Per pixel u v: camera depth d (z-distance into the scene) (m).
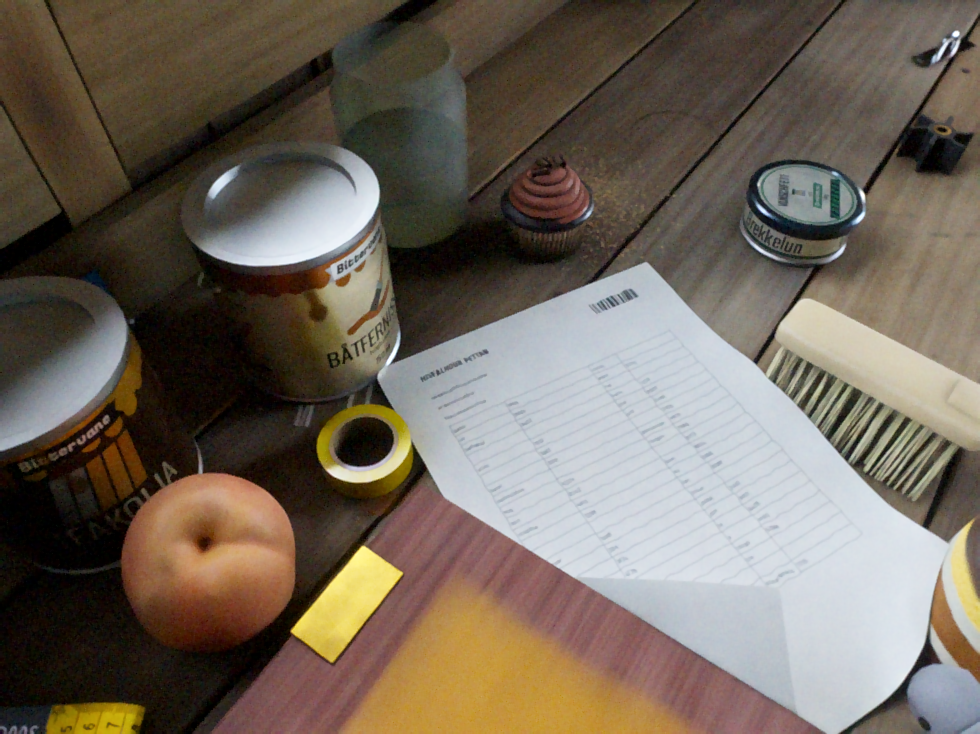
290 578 0.351
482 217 0.570
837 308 0.512
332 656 0.331
